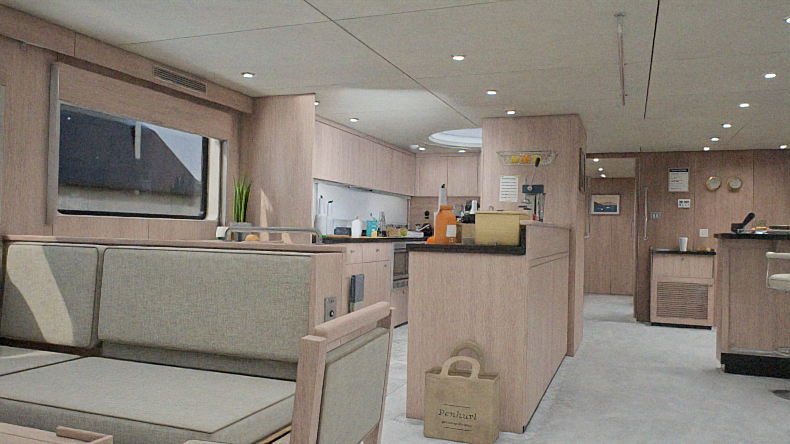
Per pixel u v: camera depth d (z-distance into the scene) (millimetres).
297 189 4304
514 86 3953
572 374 4194
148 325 2309
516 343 2911
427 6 2586
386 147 6539
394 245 5793
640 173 6869
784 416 3307
